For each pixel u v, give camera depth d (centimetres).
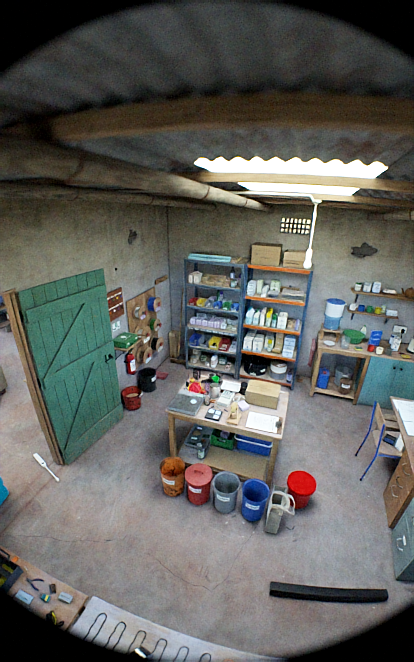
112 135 59.5
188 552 234.4
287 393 306.2
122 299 371.5
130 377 423.2
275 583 206.2
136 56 37.3
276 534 250.7
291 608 193.4
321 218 388.7
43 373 261.6
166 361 524.0
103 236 320.2
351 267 401.5
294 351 457.0
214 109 49.1
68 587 138.7
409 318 403.0
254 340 446.3
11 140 49.3
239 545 241.3
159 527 254.1
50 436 292.3
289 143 87.5
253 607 195.0
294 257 383.6
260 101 46.5
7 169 51.9
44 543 229.6
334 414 404.9
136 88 49.7
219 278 430.4
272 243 413.0
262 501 247.1
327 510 272.2
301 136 73.7
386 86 38.9
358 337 423.9
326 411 410.8
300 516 266.9
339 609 189.5
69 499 273.1
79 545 232.3
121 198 218.1
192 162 130.4
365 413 407.0
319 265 413.8
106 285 339.8
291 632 176.3
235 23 29.3
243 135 76.7
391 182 119.9
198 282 438.5
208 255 418.4
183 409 272.0
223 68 41.9
